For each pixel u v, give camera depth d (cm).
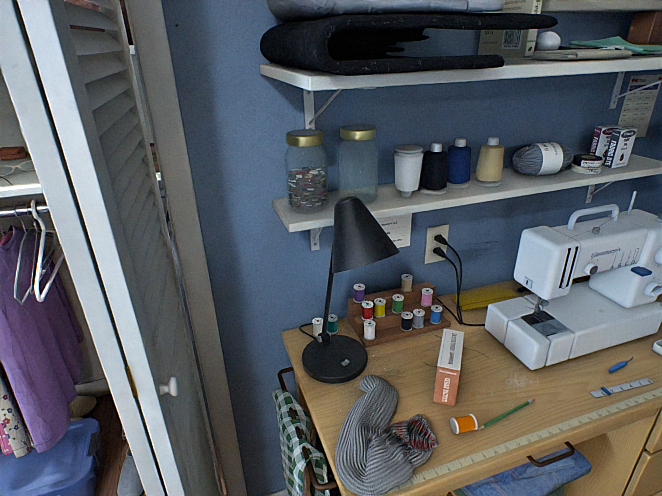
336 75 57.0
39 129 46.5
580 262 92.6
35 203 125.5
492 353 104.1
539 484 98.7
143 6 75.2
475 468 76.8
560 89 113.1
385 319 110.9
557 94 113.5
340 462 75.9
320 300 116.1
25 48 43.3
